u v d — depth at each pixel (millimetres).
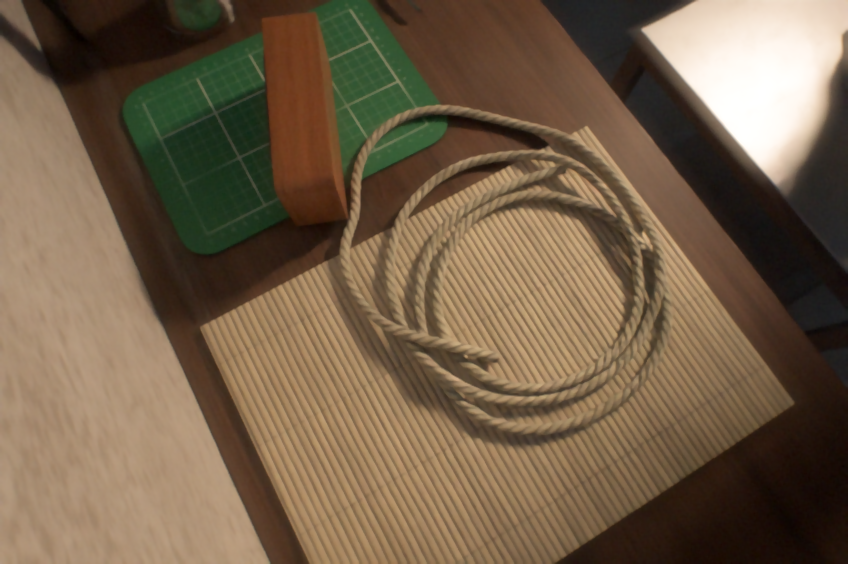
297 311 391
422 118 440
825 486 360
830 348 614
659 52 621
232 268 405
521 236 408
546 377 377
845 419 373
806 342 389
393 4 478
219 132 437
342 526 349
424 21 472
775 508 356
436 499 354
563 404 371
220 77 452
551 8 1485
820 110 597
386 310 391
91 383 260
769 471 363
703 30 629
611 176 415
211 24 454
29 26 467
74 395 241
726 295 399
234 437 369
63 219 328
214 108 443
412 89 448
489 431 366
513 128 441
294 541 350
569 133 439
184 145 433
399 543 346
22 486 183
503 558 343
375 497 354
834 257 547
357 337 385
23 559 167
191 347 388
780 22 633
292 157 351
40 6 478
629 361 380
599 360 374
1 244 249
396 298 388
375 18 470
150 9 477
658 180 427
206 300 398
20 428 197
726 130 591
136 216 418
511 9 476
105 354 289
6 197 276
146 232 414
